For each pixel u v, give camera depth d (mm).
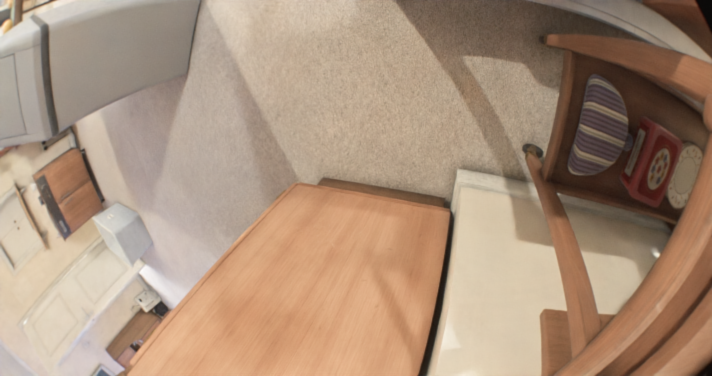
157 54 723
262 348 434
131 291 3011
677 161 243
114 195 2026
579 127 381
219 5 737
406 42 638
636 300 71
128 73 651
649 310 61
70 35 355
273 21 722
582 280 257
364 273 582
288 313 500
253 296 533
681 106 221
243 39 788
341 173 940
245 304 515
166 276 2458
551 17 442
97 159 1844
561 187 460
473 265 482
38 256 1598
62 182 1660
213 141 1092
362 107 786
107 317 2563
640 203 383
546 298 391
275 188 1096
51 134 454
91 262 2276
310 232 700
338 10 647
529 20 476
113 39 512
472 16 535
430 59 640
